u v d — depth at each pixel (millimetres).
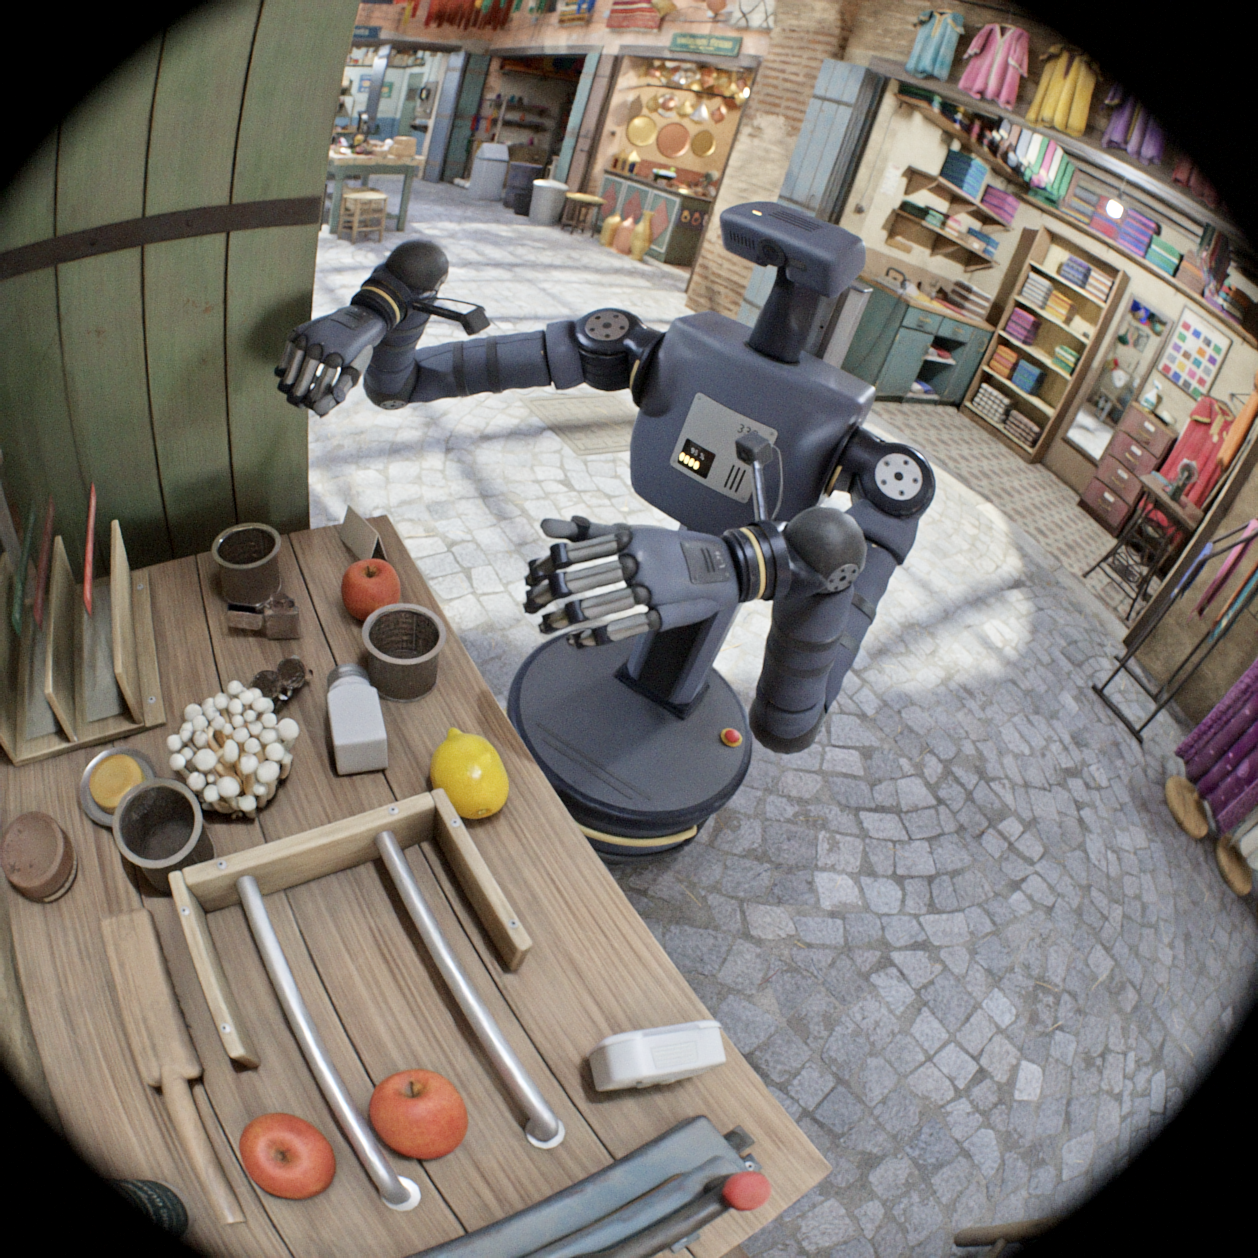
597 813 1212
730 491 887
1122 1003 1291
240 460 735
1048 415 4558
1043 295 3994
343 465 2257
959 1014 1253
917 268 4309
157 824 444
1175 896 1628
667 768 1311
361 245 4698
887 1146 991
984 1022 1240
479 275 4439
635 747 1332
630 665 1447
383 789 543
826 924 1399
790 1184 355
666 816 1230
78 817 423
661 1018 451
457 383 909
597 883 529
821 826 1609
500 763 539
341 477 2204
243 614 592
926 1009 1257
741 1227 325
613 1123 380
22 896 350
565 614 475
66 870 370
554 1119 346
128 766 456
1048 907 1533
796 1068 1122
